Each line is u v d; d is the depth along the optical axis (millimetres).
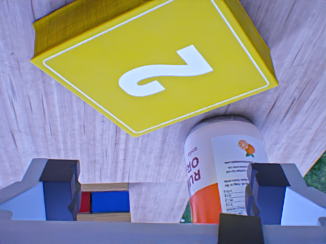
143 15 245
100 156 430
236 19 254
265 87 309
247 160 360
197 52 274
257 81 302
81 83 290
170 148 428
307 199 136
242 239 100
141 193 960
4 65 314
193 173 372
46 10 276
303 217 139
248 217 112
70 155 424
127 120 329
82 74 282
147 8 241
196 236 105
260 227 107
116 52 268
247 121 385
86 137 400
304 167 484
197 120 391
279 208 147
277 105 382
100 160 437
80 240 103
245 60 283
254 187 149
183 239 104
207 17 250
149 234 106
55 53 265
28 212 140
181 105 319
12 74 322
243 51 276
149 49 268
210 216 345
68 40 258
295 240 105
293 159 467
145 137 408
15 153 414
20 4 270
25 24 284
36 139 397
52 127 383
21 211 137
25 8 273
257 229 106
